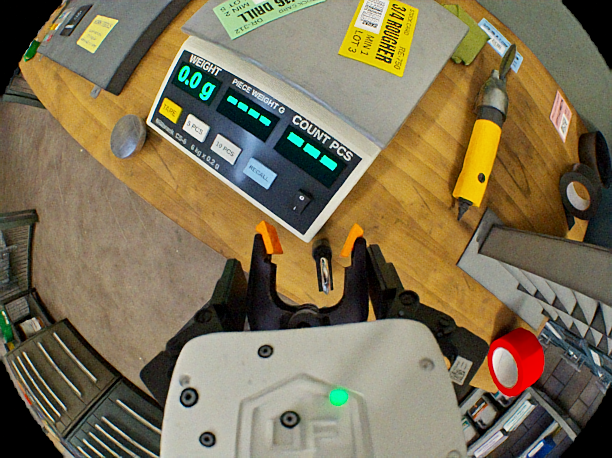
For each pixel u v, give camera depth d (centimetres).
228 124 24.5
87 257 126.2
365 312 14.1
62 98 27.9
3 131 106.0
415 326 8.1
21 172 117.0
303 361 7.4
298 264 31.7
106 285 128.4
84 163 118.5
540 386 97.9
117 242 124.8
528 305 32.4
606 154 24.0
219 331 10.4
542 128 29.0
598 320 13.0
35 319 112.0
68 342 115.3
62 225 123.5
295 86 20.4
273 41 19.6
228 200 30.7
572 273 14.0
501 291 31.9
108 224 123.5
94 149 29.6
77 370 103.1
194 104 24.2
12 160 114.3
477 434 105.6
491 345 32.8
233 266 14.2
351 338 8.0
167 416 5.6
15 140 111.4
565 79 24.5
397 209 30.9
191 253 125.4
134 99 28.8
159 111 24.8
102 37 23.0
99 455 55.4
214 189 30.6
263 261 14.9
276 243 16.1
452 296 32.3
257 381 6.8
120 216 122.9
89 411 85.5
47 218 122.8
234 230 31.2
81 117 28.7
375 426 5.3
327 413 5.9
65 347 107.2
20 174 117.1
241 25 19.1
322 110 22.7
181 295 128.3
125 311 130.3
